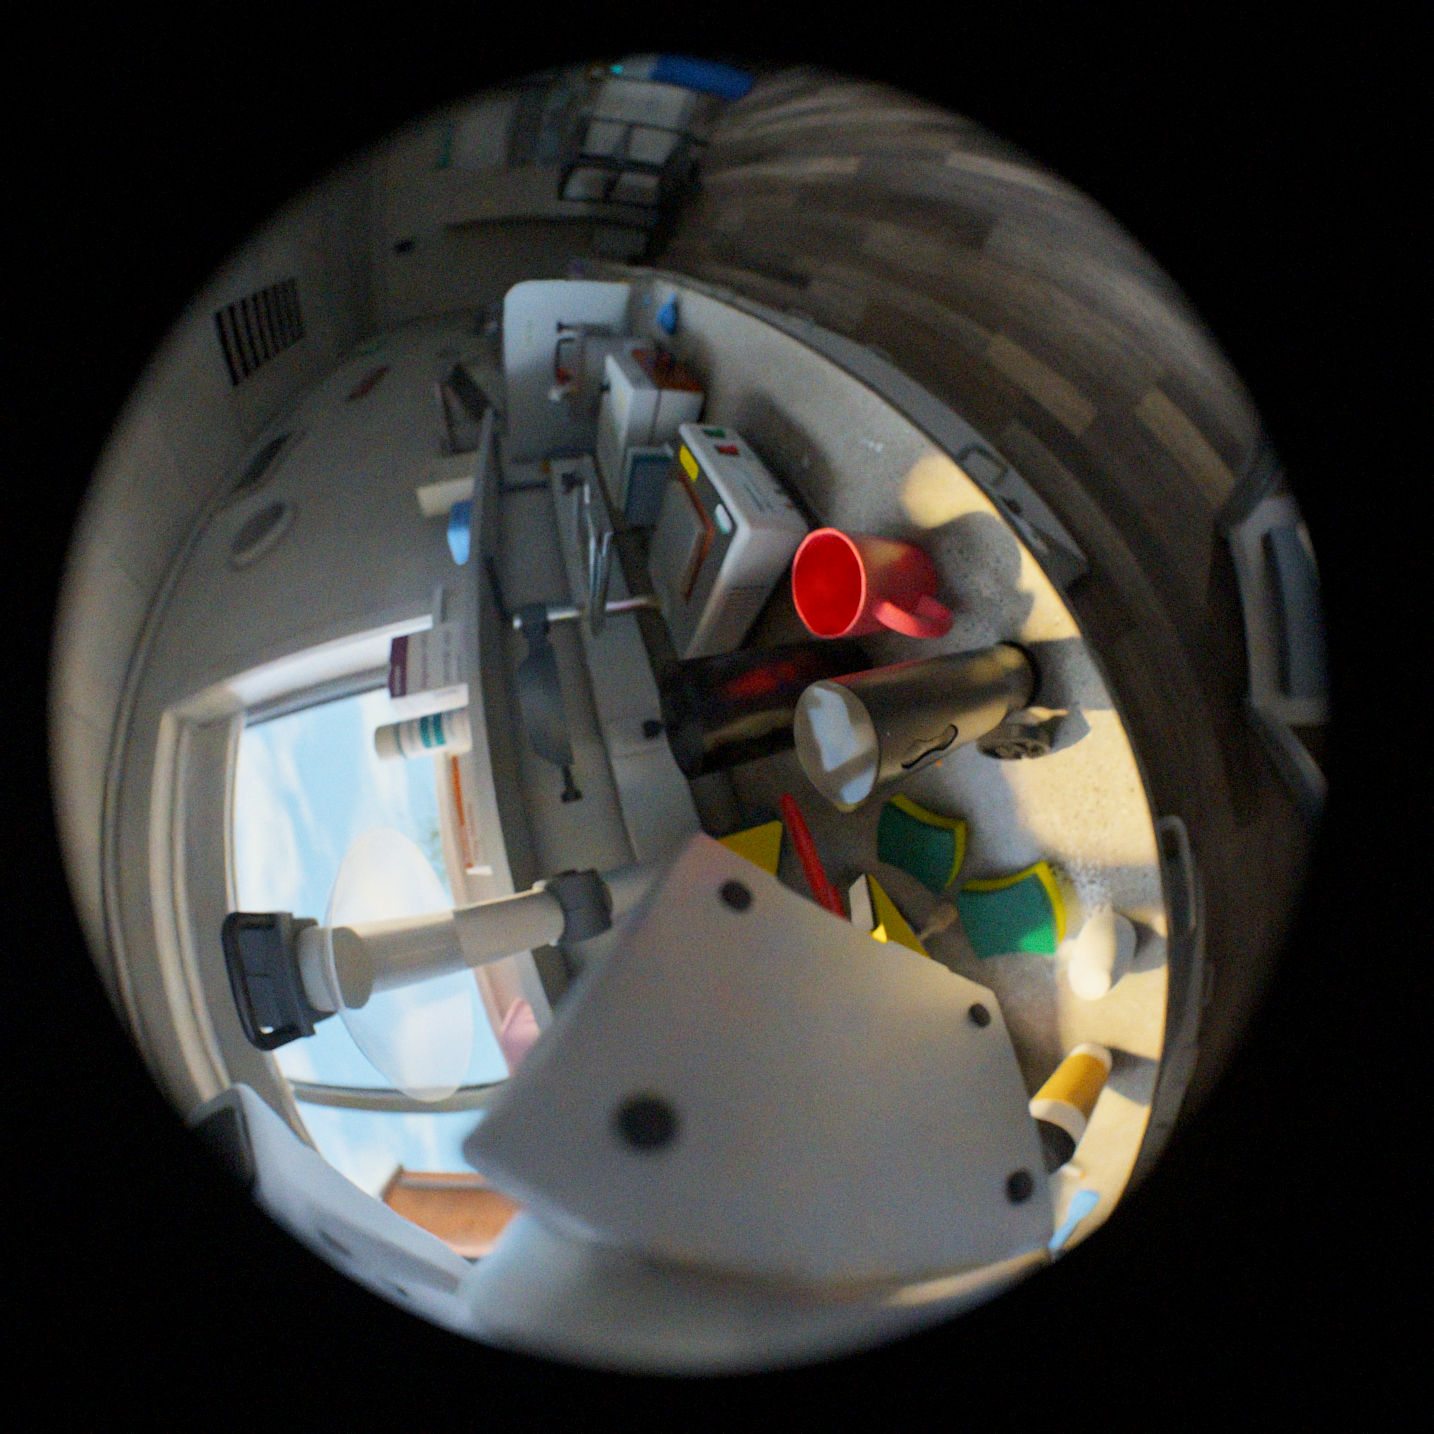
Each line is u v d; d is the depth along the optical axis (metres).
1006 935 0.194
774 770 0.559
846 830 0.419
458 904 0.494
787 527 0.335
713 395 0.469
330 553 0.705
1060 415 0.446
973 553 0.212
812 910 0.061
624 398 0.470
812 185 0.529
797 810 0.405
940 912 0.270
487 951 0.220
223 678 0.468
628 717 0.696
